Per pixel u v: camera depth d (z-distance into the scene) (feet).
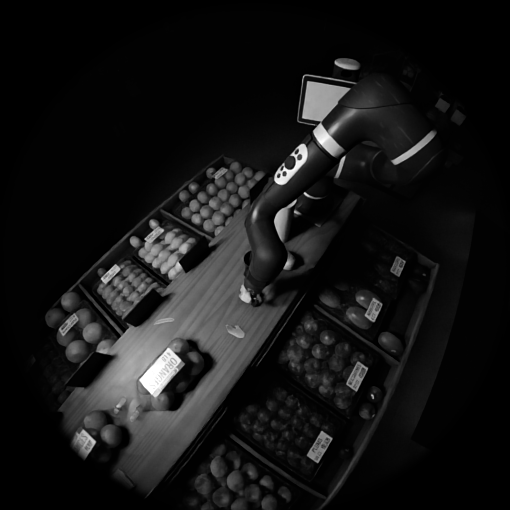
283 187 1.787
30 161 6.499
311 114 2.445
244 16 14.794
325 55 15.037
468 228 7.250
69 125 7.037
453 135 5.923
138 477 1.991
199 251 3.123
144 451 2.133
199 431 2.210
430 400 4.817
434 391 4.908
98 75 6.831
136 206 7.906
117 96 8.082
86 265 6.792
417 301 3.560
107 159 8.714
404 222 7.375
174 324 2.804
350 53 13.156
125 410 2.330
